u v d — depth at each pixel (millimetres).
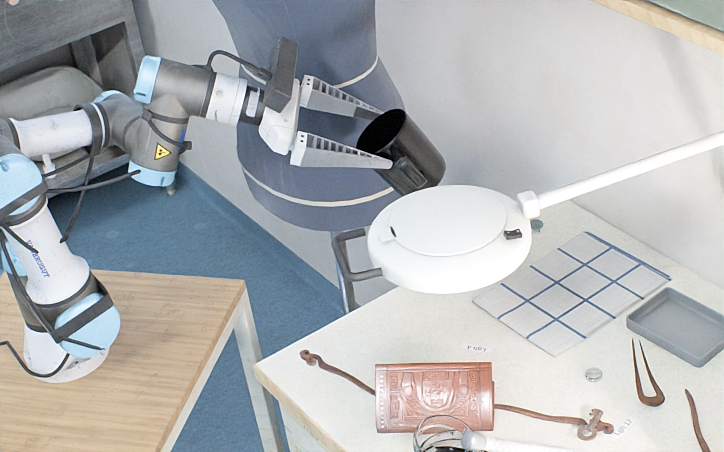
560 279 1832
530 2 1873
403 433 1612
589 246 1891
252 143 1944
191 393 1707
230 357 2947
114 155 3428
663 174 1784
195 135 3415
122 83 3778
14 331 1843
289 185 1904
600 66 1798
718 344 1647
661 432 1552
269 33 1755
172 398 1674
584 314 1758
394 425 1606
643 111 1760
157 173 1550
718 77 1597
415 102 2307
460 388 1601
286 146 1521
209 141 3341
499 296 1816
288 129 1521
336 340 1788
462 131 2211
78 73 3607
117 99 1627
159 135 1527
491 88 2070
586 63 1823
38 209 1472
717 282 1784
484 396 1594
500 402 1638
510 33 1954
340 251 1333
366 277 1295
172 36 3234
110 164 3410
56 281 1533
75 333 1559
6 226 1443
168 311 1839
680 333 1701
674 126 1716
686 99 1670
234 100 1529
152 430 1625
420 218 1340
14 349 1787
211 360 1772
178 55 3257
